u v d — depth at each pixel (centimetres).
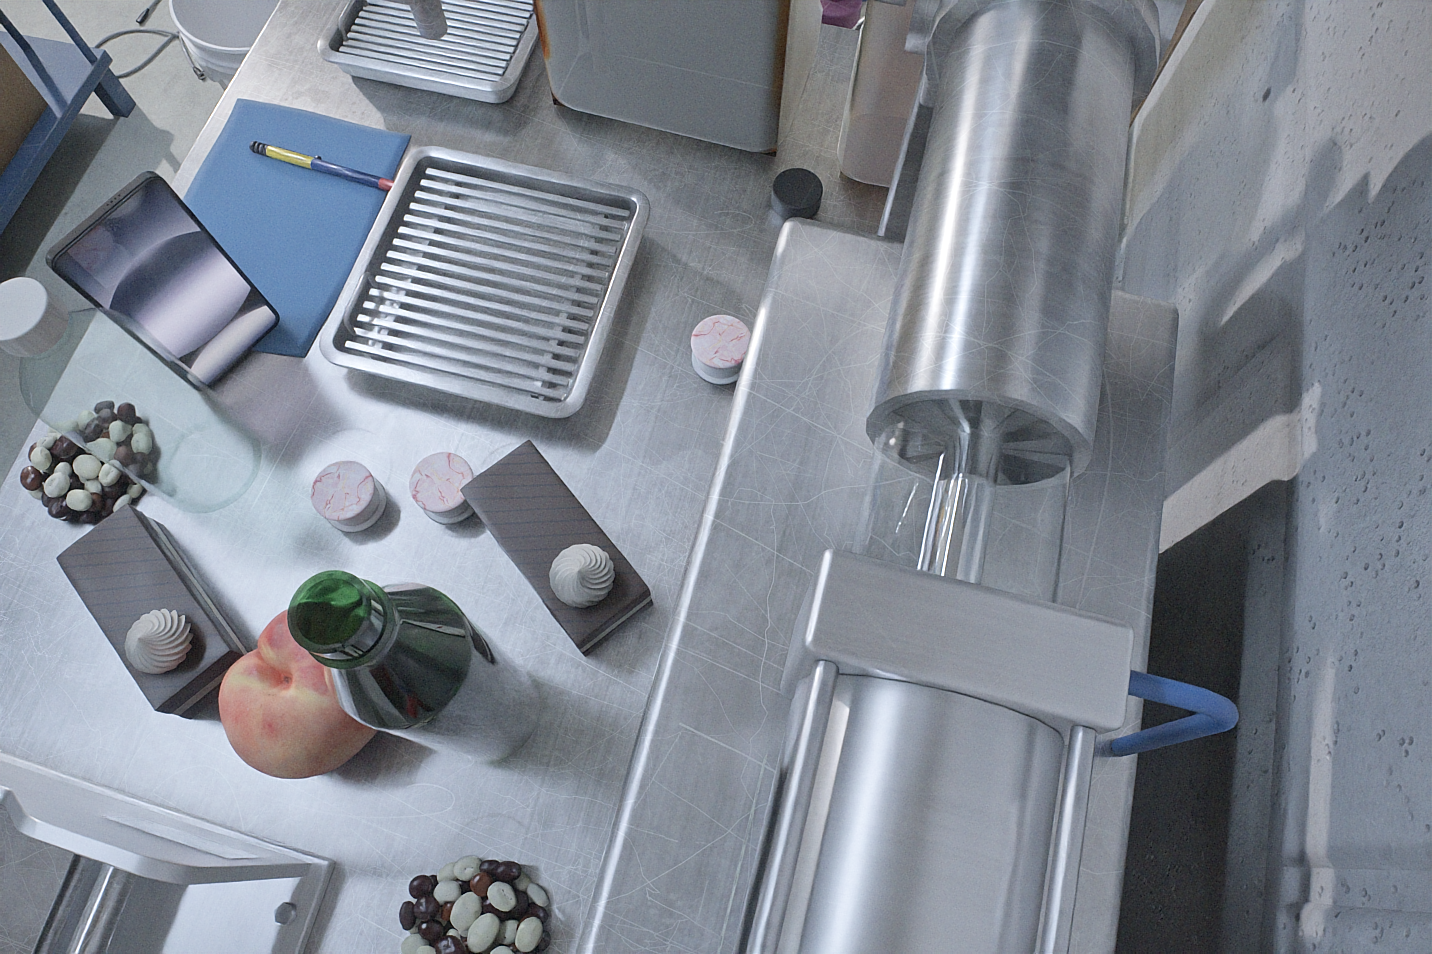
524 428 61.6
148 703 55.0
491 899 49.2
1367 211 34.8
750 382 33.3
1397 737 26.3
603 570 52.1
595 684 55.6
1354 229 35.5
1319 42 42.1
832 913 19.1
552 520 55.0
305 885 50.5
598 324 61.3
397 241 64.3
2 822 43.8
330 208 67.7
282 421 61.7
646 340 64.0
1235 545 39.4
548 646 56.4
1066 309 24.3
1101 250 25.7
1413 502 28.2
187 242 53.5
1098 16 28.0
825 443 32.5
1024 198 25.3
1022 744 20.3
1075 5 27.9
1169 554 46.1
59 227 175.0
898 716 20.3
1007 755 20.1
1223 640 38.4
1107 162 26.6
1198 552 42.8
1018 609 20.6
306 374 63.0
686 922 27.0
